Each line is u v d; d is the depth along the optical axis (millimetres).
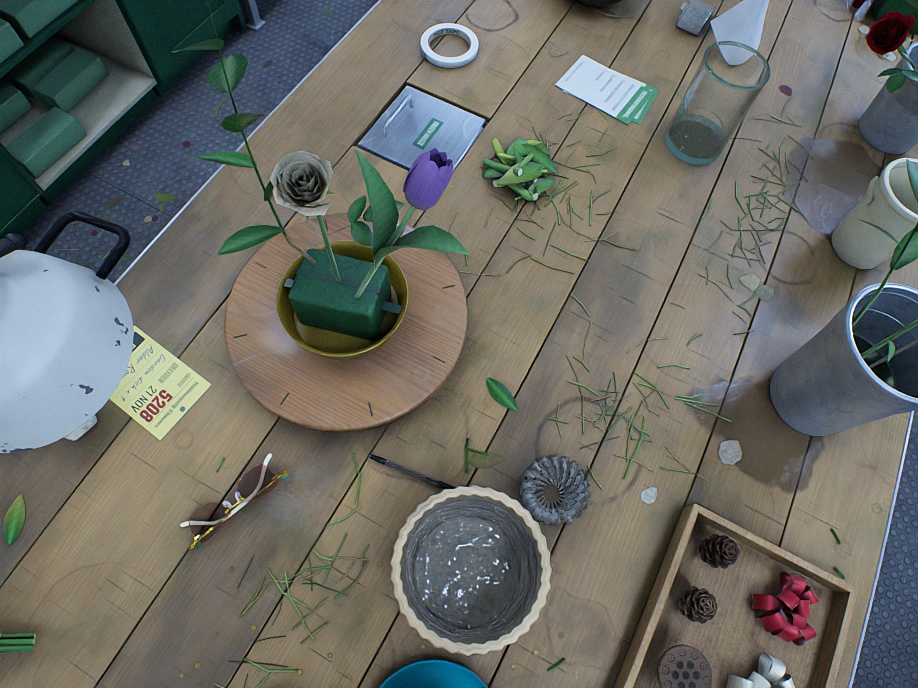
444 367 764
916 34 1159
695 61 1080
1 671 624
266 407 737
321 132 962
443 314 795
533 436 769
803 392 728
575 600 689
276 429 756
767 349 839
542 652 664
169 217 1938
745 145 999
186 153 2052
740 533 696
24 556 679
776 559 705
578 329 836
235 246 649
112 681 628
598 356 821
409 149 957
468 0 1117
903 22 807
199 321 813
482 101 1008
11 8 1540
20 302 378
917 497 1665
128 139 2067
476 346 818
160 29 1939
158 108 2133
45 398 387
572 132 989
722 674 654
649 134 997
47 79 1915
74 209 1935
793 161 990
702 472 760
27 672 626
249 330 772
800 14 1159
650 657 659
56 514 701
